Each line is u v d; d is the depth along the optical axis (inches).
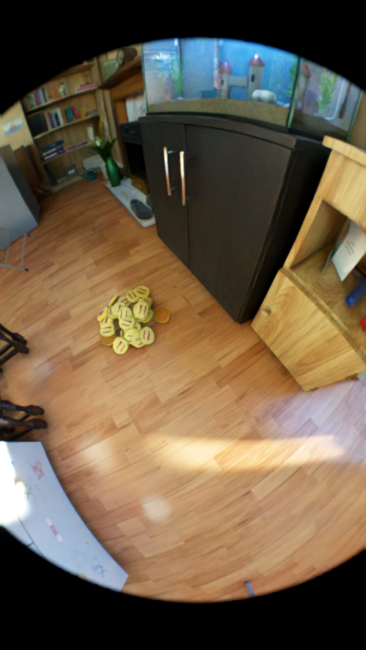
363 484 17.49
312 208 11.92
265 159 10.38
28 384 26.06
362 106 6.64
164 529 16.70
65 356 29.05
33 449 17.80
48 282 37.25
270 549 14.13
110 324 30.94
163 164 21.22
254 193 13.34
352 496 16.81
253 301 26.74
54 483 16.68
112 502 18.34
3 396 24.25
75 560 7.81
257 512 17.96
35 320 32.40
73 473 19.88
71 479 19.32
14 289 36.74
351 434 22.45
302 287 17.21
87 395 26.15
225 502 19.08
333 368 17.46
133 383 27.43
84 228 46.82
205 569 12.69
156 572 12.00
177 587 10.24
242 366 28.84
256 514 17.80
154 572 11.97
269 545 14.59
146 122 17.39
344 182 8.05
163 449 22.96
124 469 21.17
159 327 31.94
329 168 8.25
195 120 11.93
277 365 28.82
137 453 22.49
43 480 15.29
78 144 55.07
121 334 30.68
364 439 21.62
